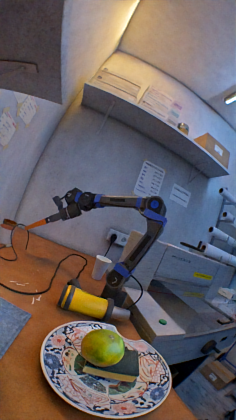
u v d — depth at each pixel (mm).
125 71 1138
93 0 210
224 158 1123
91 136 1109
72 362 199
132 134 1184
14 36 93
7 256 546
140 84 914
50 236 1076
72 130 1072
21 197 989
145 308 526
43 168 1041
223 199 1462
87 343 198
